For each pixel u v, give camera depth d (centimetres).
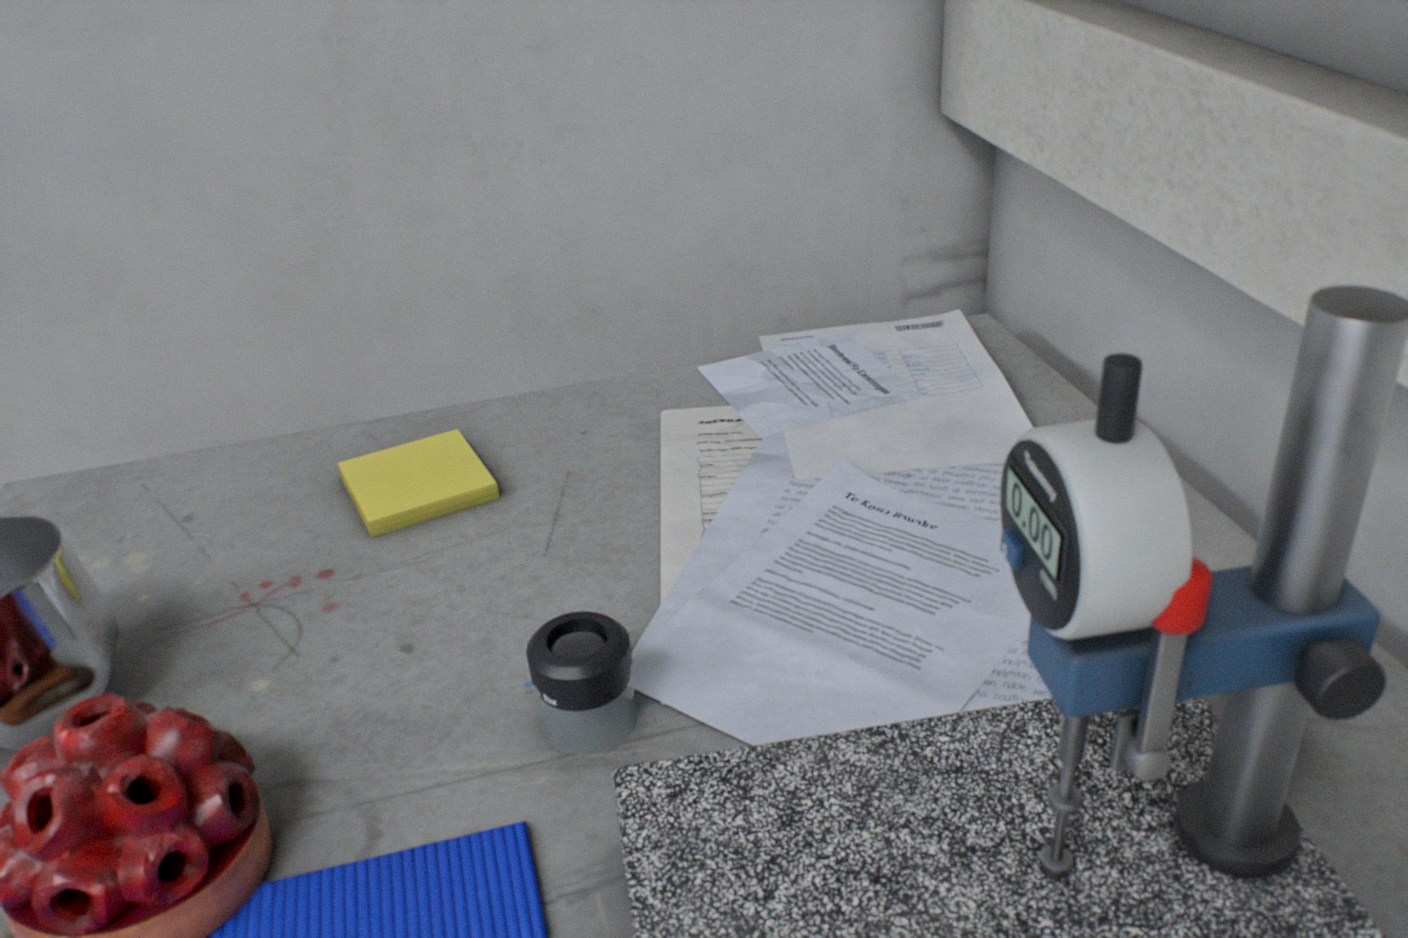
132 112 77.6
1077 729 38.2
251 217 82.6
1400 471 60.5
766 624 59.9
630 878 42.5
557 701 52.5
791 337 88.6
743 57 86.2
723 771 46.6
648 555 66.2
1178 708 48.1
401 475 72.7
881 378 81.6
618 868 48.2
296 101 79.8
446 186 85.1
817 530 66.8
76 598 54.1
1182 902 40.4
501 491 72.6
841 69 88.5
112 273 82.0
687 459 74.4
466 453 74.5
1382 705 53.5
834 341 86.9
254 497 73.5
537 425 79.2
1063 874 41.4
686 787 46.0
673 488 71.7
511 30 81.2
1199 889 40.8
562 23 81.8
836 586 62.5
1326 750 51.4
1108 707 36.2
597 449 76.1
